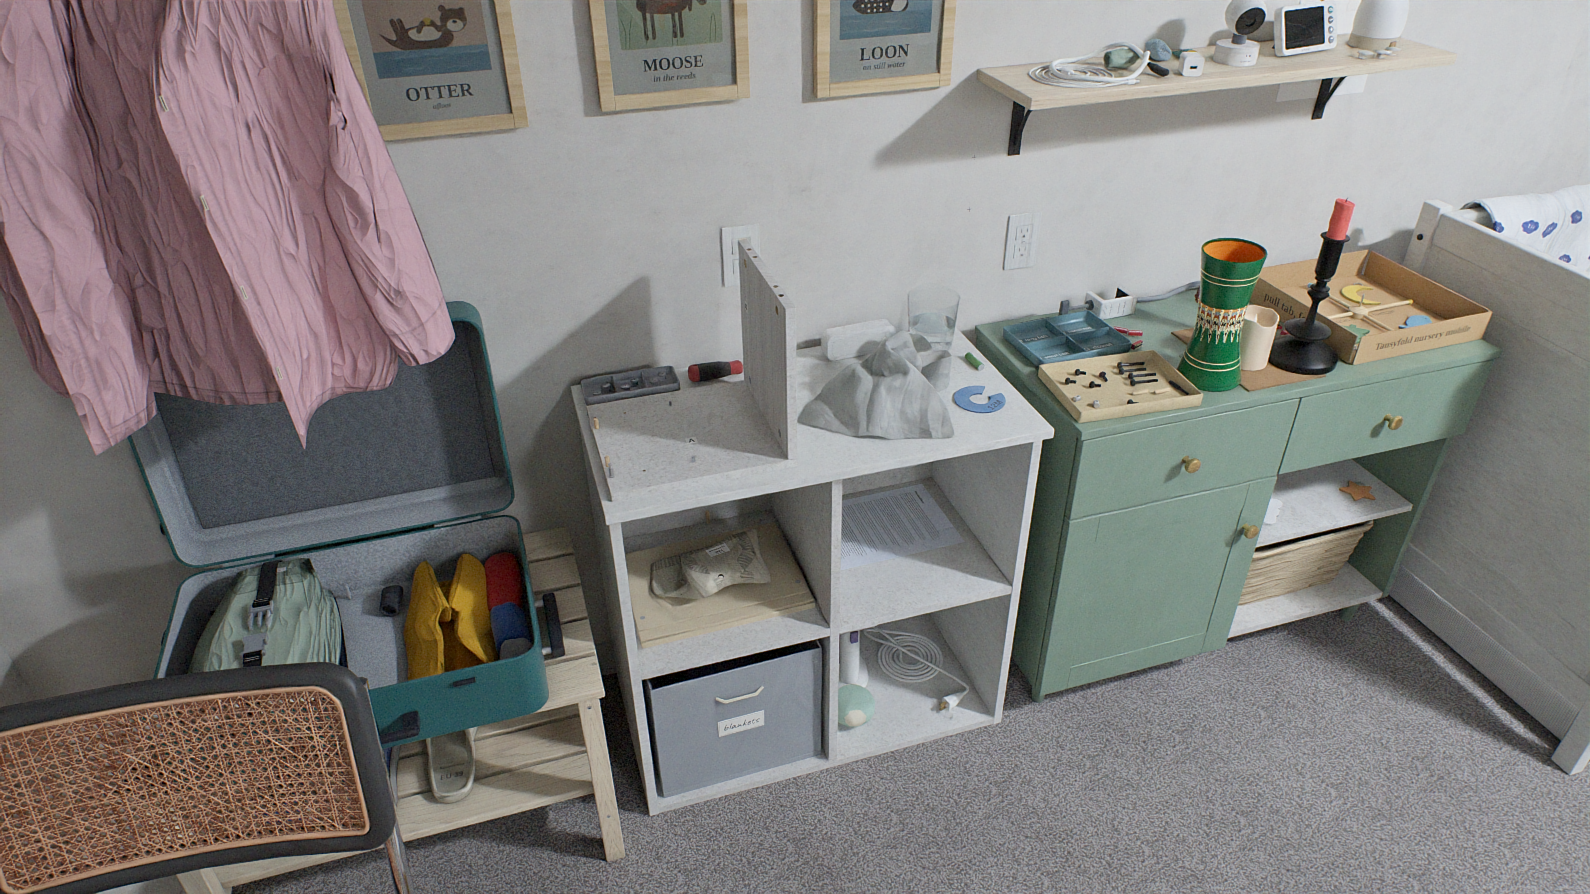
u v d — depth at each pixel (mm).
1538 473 2023
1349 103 2107
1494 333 2060
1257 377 1903
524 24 1561
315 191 1305
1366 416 1973
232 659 1540
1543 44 2179
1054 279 2118
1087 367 1936
